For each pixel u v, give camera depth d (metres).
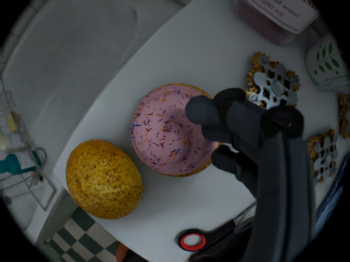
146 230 0.143
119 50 0.818
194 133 0.091
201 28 0.142
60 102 0.853
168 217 0.142
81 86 0.840
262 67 0.125
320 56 0.098
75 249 1.006
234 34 0.139
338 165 0.122
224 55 0.140
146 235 0.143
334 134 0.111
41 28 0.499
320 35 0.124
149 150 0.088
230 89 0.058
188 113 0.065
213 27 0.141
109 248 0.973
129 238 0.145
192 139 0.091
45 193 0.414
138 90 0.146
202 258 0.051
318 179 0.112
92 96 0.831
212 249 0.130
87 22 0.688
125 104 0.147
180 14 0.144
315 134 0.129
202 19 0.142
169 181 0.142
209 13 0.141
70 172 0.116
